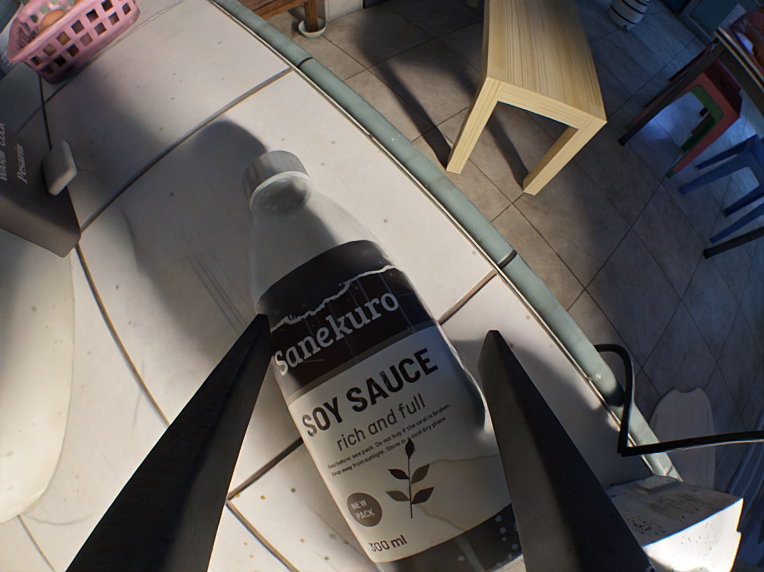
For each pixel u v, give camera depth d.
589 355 0.180
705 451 0.947
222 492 0.066
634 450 0.149
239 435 0.080
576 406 0.174
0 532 0.106
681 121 1.382
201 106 0.197
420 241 0.187
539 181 1.047
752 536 0.872
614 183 1.197
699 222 1.220
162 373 0.159
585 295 1.072
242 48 0.212
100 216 0.174
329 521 0.150
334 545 0.147
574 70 0.734
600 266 1.103
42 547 0.114
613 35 1.500
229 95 0.201
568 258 1.096
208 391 0.074
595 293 1.078
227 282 0.173
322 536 0.148
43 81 0.198
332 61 1.208
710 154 1.360
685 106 1.431
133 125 0.191
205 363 0.163
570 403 0.174
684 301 1.114
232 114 0.197
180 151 0.188
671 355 1.056
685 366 1.052
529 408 0.079
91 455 0.141
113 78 0.201
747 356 1.097
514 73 0.701
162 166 0.185
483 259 0.188
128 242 0.173
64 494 0.131
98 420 0.147
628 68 1.423
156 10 0.223
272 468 0.155
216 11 0.223
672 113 1.385
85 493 0.134
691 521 0.093
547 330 0.183
